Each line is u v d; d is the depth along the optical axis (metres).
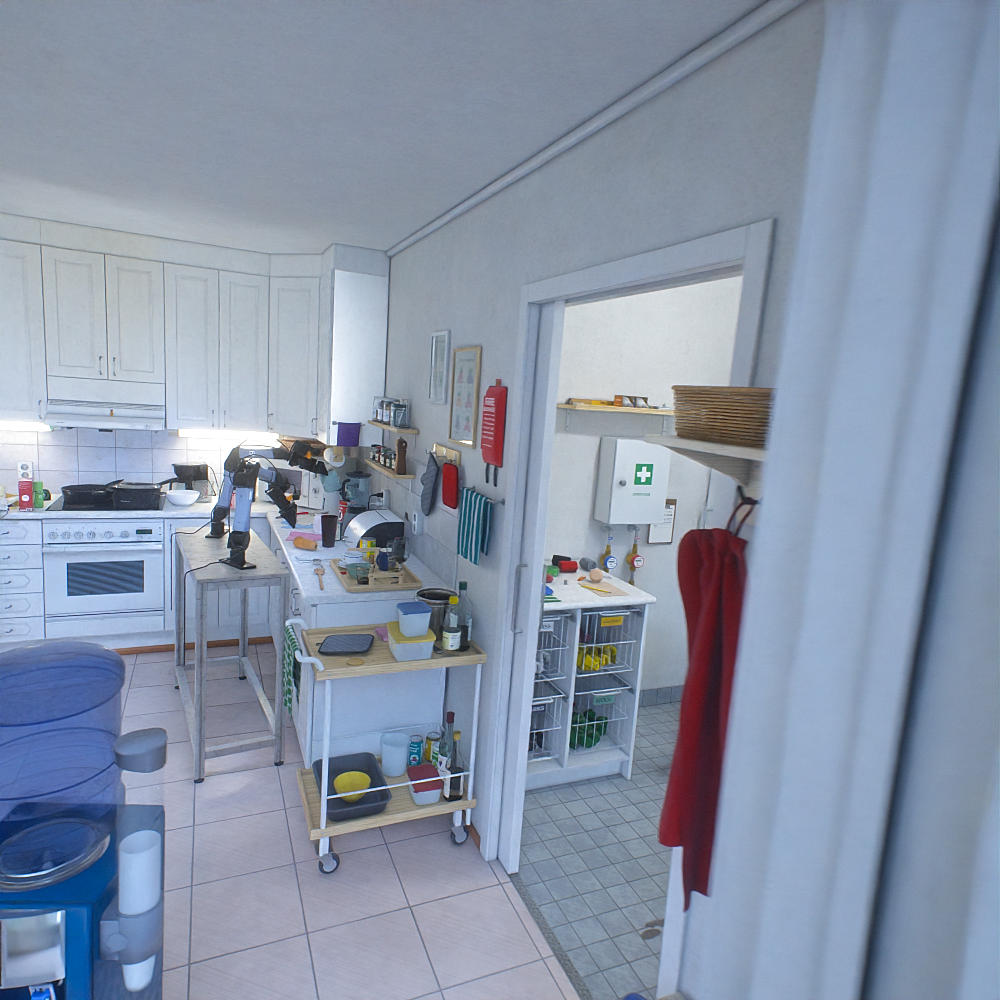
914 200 0.456
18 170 2.879
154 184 2.901
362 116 1.973
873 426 0.481
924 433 0.434
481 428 2.657
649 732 3.667
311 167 2.484
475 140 2.089
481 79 1.683
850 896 0.485
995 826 0.344
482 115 1.898
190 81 1.838
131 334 4.082
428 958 2.138
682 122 1.550
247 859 2.508
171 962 2.067
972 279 0.409
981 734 0.417
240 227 3.607
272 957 2.103
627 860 2.647
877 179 0.481
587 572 3.362
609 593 3.017
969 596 0.422
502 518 2.467
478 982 2.065
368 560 3.224
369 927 2.238
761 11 1.301
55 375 3.971
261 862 2.497
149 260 4.065
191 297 4.171
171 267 4.104
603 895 2.453
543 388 2.259
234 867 2.464
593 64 1.569
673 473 3.776
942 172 0.440
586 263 1.931
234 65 1.720
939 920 0.441
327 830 2.404
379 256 3.918
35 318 3.889
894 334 0.467
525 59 1.568
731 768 0.651
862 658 0.489
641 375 3.583
